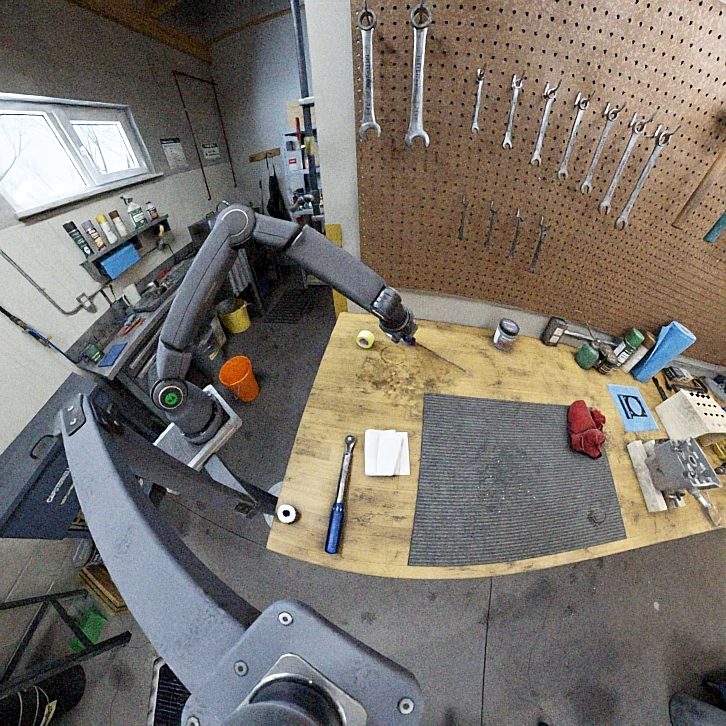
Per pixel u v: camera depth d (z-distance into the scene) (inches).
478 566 12.77
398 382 24.65
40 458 15.14
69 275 25.04
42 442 16.83
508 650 21.50
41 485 14.39
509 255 19.74
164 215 42.42
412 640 25.84
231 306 78.92
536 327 28.09
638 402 20.30
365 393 23.89
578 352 25.48
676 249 11.38
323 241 13.27
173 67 24.97
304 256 13.19
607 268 16.97
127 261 36.38
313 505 16.94
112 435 4.19
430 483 17.86
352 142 15.11
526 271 21.61
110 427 4.55
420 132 12.10
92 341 33.19
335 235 23.90
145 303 41.93
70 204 20.75
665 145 6.39
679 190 7.92
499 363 25.97
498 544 13.59
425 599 31.89
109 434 3.99
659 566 22.71
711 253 9.57
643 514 11.55
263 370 72.17
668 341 17.06
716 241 8.63
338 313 33.14
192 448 15.92
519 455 18.56
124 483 2.75
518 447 19.05
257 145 60.72
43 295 20.67
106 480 2.56
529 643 21.48
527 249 19.53
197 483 8.84
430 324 30.34
